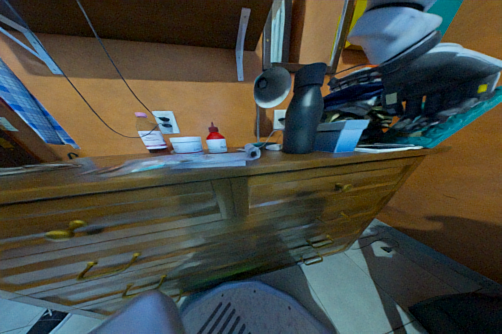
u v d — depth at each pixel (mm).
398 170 324
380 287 507
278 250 432
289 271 583
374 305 456
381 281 527
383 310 442
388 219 763
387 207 757
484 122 435
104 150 493
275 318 316
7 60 332
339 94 308
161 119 450
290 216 330
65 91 385
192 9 281
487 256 474
